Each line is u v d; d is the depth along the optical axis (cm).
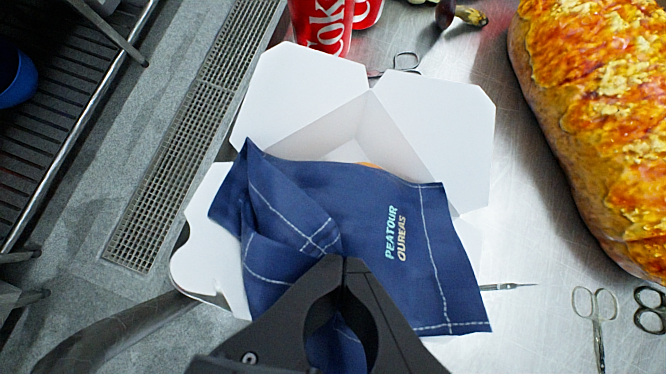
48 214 106.8
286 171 16.6
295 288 10.4
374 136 22.0
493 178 24.4
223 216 13.2
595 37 19.5
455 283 13.6
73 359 11.1
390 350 8.3
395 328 9.1
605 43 19.3
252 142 16.6
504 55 26.9
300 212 13.3
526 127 25.4
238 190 15.9
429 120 16.7
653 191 18.1
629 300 22.2
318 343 12.0
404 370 7.7
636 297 22.1
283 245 12.0
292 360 7.6
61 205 107.5
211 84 117.8
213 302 20.4
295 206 13.4
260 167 14.2
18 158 96.9
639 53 18.6
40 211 107.1
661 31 18.7
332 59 16.8
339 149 25.1
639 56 18.6
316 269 11.7
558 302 22.2
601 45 19.4
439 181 17.6
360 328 10.6
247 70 119.0
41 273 102.2
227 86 120.7
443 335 11.9
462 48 27.2
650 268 19.2
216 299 21.1
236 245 13.7
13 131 114.2
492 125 14.1
